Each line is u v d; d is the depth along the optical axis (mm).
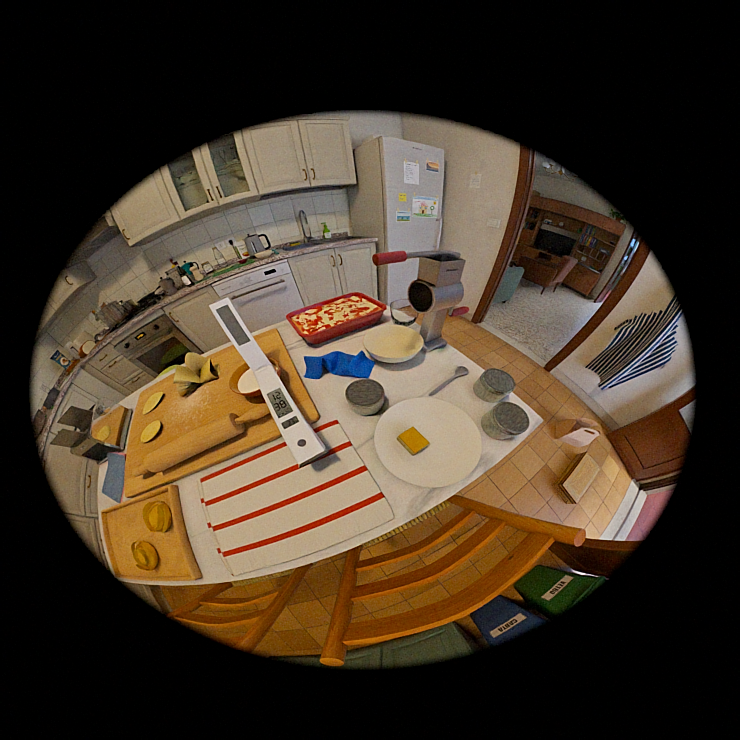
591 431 790
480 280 1394
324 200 1121
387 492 274
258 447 340
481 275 1351
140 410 409
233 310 329
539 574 403
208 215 808
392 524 241
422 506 254
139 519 215
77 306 570
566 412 1024
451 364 438
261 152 424
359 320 518
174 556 178
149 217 451
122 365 969
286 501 268
